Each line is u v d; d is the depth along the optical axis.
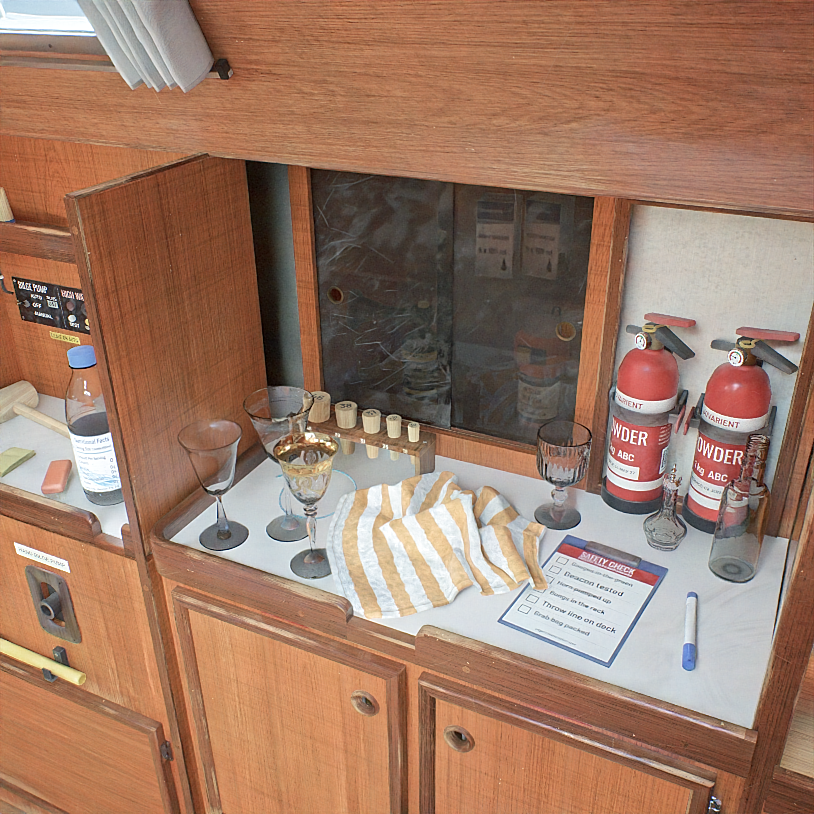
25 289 1.657
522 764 1.114
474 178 1.082
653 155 0.947
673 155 0.937
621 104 0.907
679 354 1.167
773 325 1.189
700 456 1.232
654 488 1.292
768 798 0.950
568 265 1.439
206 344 1.330
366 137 1.095
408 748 1.224
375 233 1.652
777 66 0.805
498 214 1.376
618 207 1.169
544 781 1.109
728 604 1.161
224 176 1.288
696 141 0.910
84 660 1.520
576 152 0.985
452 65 0.948
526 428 1.519
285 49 1.022
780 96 0.830
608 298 1.231
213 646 1.305
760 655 1.078
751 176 0.921
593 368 1.304
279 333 2.028
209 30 1.043
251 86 1.097
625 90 0.891
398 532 1.274
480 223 1.393
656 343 1.205
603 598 1.169
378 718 1.204
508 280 1.412
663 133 0.918
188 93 1.154
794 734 1.020
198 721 1.403
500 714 1.081
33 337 1.716
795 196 0.921
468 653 1.059
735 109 0.860
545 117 0.960
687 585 1.197
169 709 1.456
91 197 1.065
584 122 0.945
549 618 1.136
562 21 0.851
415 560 1.242
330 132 1.113
